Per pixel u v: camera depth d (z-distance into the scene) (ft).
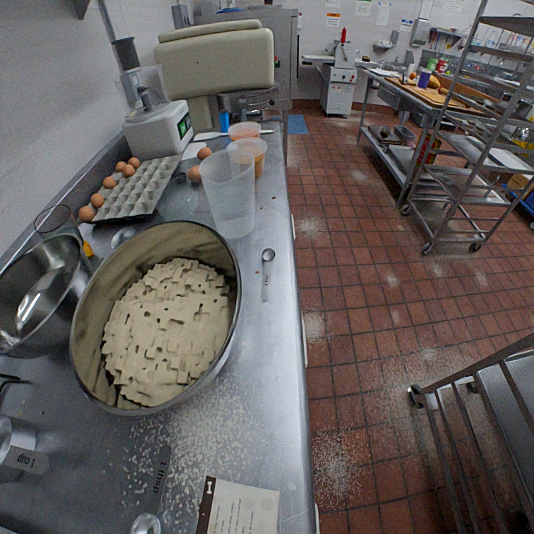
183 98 3.261
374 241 5.552
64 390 0.898
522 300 4.124
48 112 1.442
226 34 2.620
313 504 0.679
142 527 0.593
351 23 9.319
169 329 0.919
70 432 0.782
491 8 7.838
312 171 7.688
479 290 4.425
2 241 1.134
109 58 2.113
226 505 0.665
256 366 1.026
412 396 3.115
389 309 4.346
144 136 2.165
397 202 6.281
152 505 0.627
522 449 1.449
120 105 2.439
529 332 3.613
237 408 0.905
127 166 2.018
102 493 0.654
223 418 0.877
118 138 2.340
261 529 0.616
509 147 2.957
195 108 3.446
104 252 1.527
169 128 2.141
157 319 0.946
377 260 5.164
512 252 5.127
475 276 4.689
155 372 0.790
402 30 9.270
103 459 0.732
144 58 2.857
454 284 4.592
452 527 2.042
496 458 2.430
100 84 2.031
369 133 8.163
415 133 10.749
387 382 3.459
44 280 1.187
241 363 1.036
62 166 1.648
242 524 0.626
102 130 2.158
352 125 10.880
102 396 0.623
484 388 1.813
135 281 1.126
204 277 1.116
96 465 0.714
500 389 1.784
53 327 0.835
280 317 1.182
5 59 1.044
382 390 3.386
